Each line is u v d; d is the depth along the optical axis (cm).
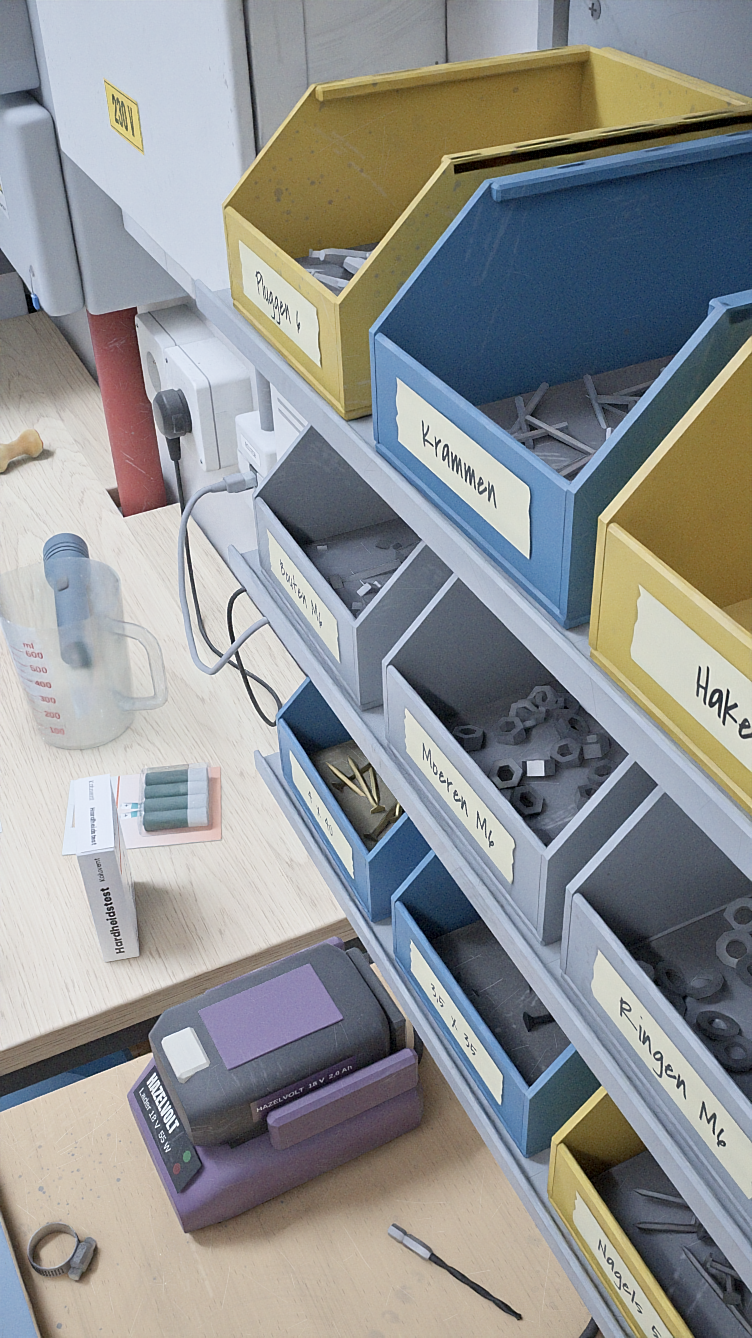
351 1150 69.7
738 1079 34.0
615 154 39.2
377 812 58.5
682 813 35.7
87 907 92.4
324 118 45.2
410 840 53.4
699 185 38.6
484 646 45.4
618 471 29.3
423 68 45.8
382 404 37.3
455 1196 69.7
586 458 35.2
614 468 29.2
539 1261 66.7
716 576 30.6
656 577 26.8
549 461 36.0
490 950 52.5
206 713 109.1
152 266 108.1
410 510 36.1
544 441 36.9
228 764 103.9
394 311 36.2
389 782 45.2
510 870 39.2
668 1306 38.2
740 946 37.5
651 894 37.3
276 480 52.9
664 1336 38.7
